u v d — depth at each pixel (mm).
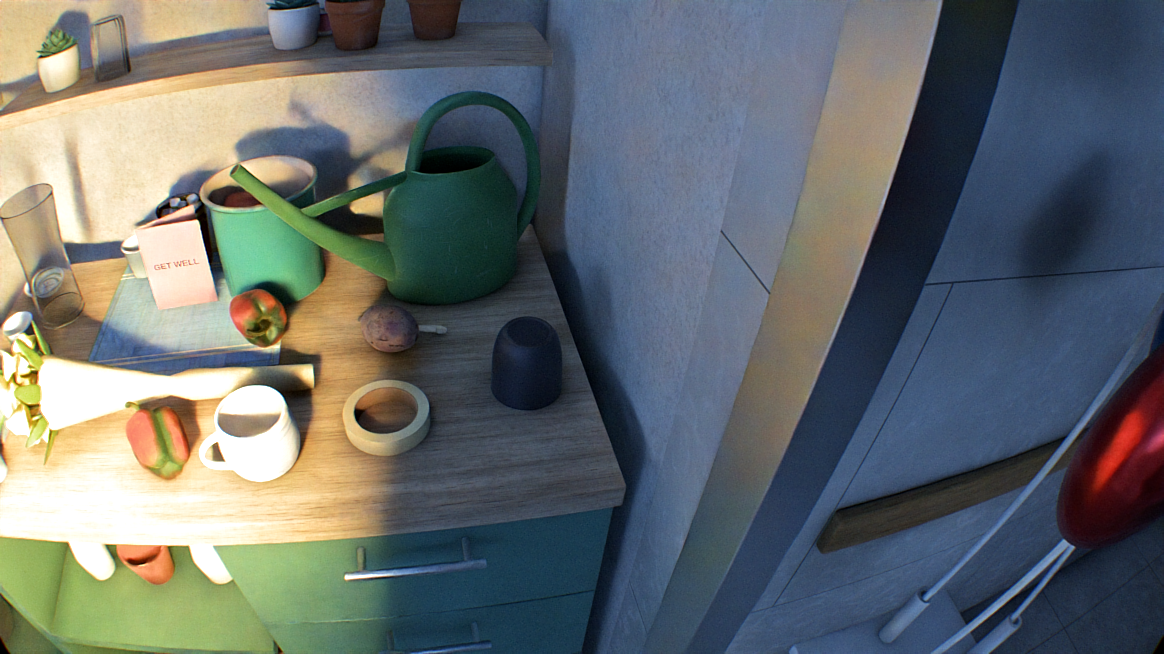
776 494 515
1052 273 575
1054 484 996
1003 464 811
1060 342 668
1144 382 212
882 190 346
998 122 435
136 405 659
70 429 685
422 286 942
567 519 782
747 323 533
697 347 637
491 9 1131
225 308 916
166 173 1148
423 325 895
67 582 850
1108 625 1376
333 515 659
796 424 459
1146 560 1555
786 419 472
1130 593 1457
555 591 896
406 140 1254
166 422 648
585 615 971
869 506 749
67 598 825
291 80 1115
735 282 548
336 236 861
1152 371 210
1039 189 493
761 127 479
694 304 636
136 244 961
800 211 432
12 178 1016
